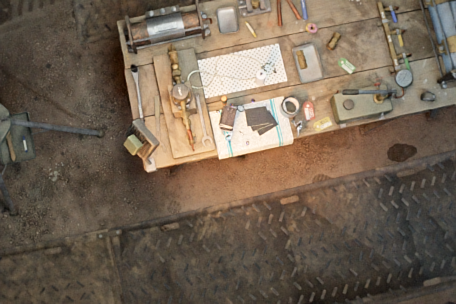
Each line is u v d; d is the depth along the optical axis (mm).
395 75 3352
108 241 4198
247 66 3468
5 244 4205
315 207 4223
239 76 3461
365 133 4283
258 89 3454
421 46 3484
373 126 4145
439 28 3339
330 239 4197
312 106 3439
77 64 4364
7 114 3371
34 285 4163
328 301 4144
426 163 4261
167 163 3403
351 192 4237
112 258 4184
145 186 4252
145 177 4259
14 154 3828
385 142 4285
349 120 3344
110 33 4387
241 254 4187
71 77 4352
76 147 4288
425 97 3387
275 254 4186
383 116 3429
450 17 3297
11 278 4169
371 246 4190
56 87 4343
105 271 4175
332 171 4262
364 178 4247
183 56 3441
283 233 4204
